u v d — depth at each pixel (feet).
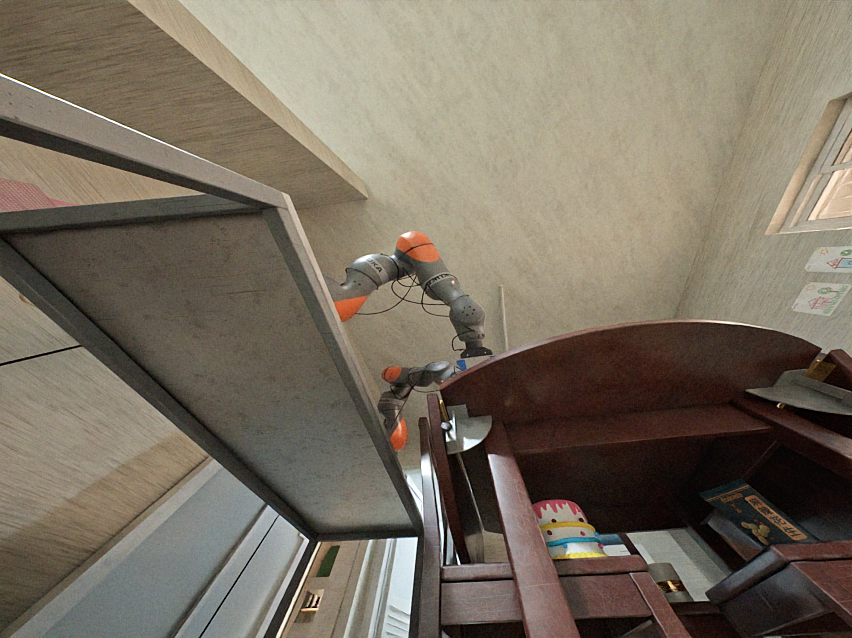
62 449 2.184
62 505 2.123
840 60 4.112
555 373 1.754
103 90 2.053
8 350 2.027
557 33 4.733
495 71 5.006
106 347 1.337
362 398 1.550
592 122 5.470
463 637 1.834
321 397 1.644
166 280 1.182
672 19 4.657
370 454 2.024
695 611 2.053
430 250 2.655
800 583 1.277
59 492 2.122
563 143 5.668
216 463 3.218
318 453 2.006
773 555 1.331
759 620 1.567
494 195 6.229
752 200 5.621
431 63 4.930
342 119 5.381
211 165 0.685
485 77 5.052
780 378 1.798
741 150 5.625
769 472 2.161
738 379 1.814
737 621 1.732
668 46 4.849
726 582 1.691
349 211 6.382
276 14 4.554
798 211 5.179
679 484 2.692
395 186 6.090
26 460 2.002
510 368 1.722
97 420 2.421
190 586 2.737
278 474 2.177
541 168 5.928
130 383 1.449
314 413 1.732
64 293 1.211
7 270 1.071
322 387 1.593
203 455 3.267
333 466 2.117
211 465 3.155
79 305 1.248
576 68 4.999
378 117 5.371
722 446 2.162
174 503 2.711
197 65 1.950
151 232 1.063
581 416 2.024
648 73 5.054
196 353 1.426
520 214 6.480
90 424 2.372
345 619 5.029
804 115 4.614
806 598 1.268
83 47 1.696
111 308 1.260
